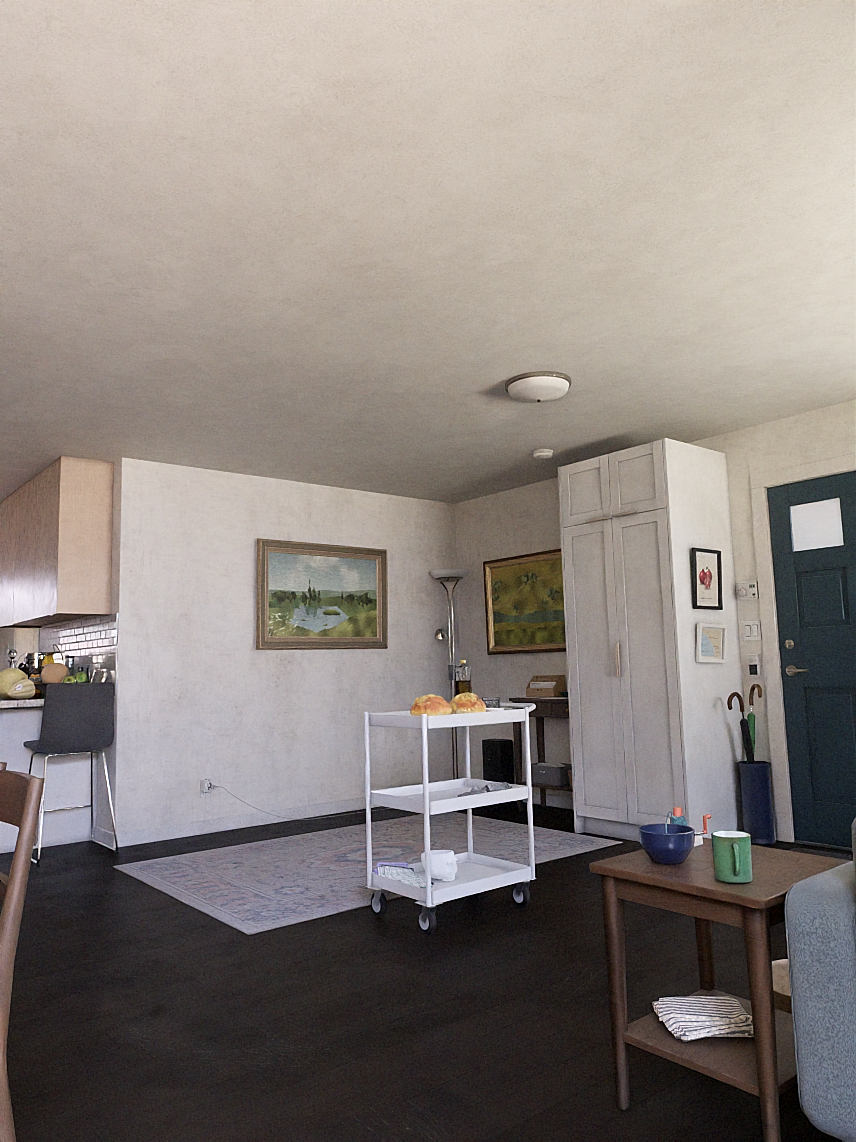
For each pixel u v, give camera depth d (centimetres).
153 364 372.0
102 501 531.6
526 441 516.3
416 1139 180.5
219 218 254.3
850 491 449.0
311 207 249.7
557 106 207.5
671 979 267.5
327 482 613.6
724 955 287.9
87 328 331.8
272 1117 191.0
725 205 254.8
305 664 596.0
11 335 336.5
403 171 232.9
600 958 288.3
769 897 165.9
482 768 661.9
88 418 446.9
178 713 532.5
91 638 552.3
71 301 307.6
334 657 612.3
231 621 563.1
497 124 213.8
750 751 463.9
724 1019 190.3
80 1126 189.4
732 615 492.6
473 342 356.8
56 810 500.3
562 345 362.8
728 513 502.6
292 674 588.4
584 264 289.9
